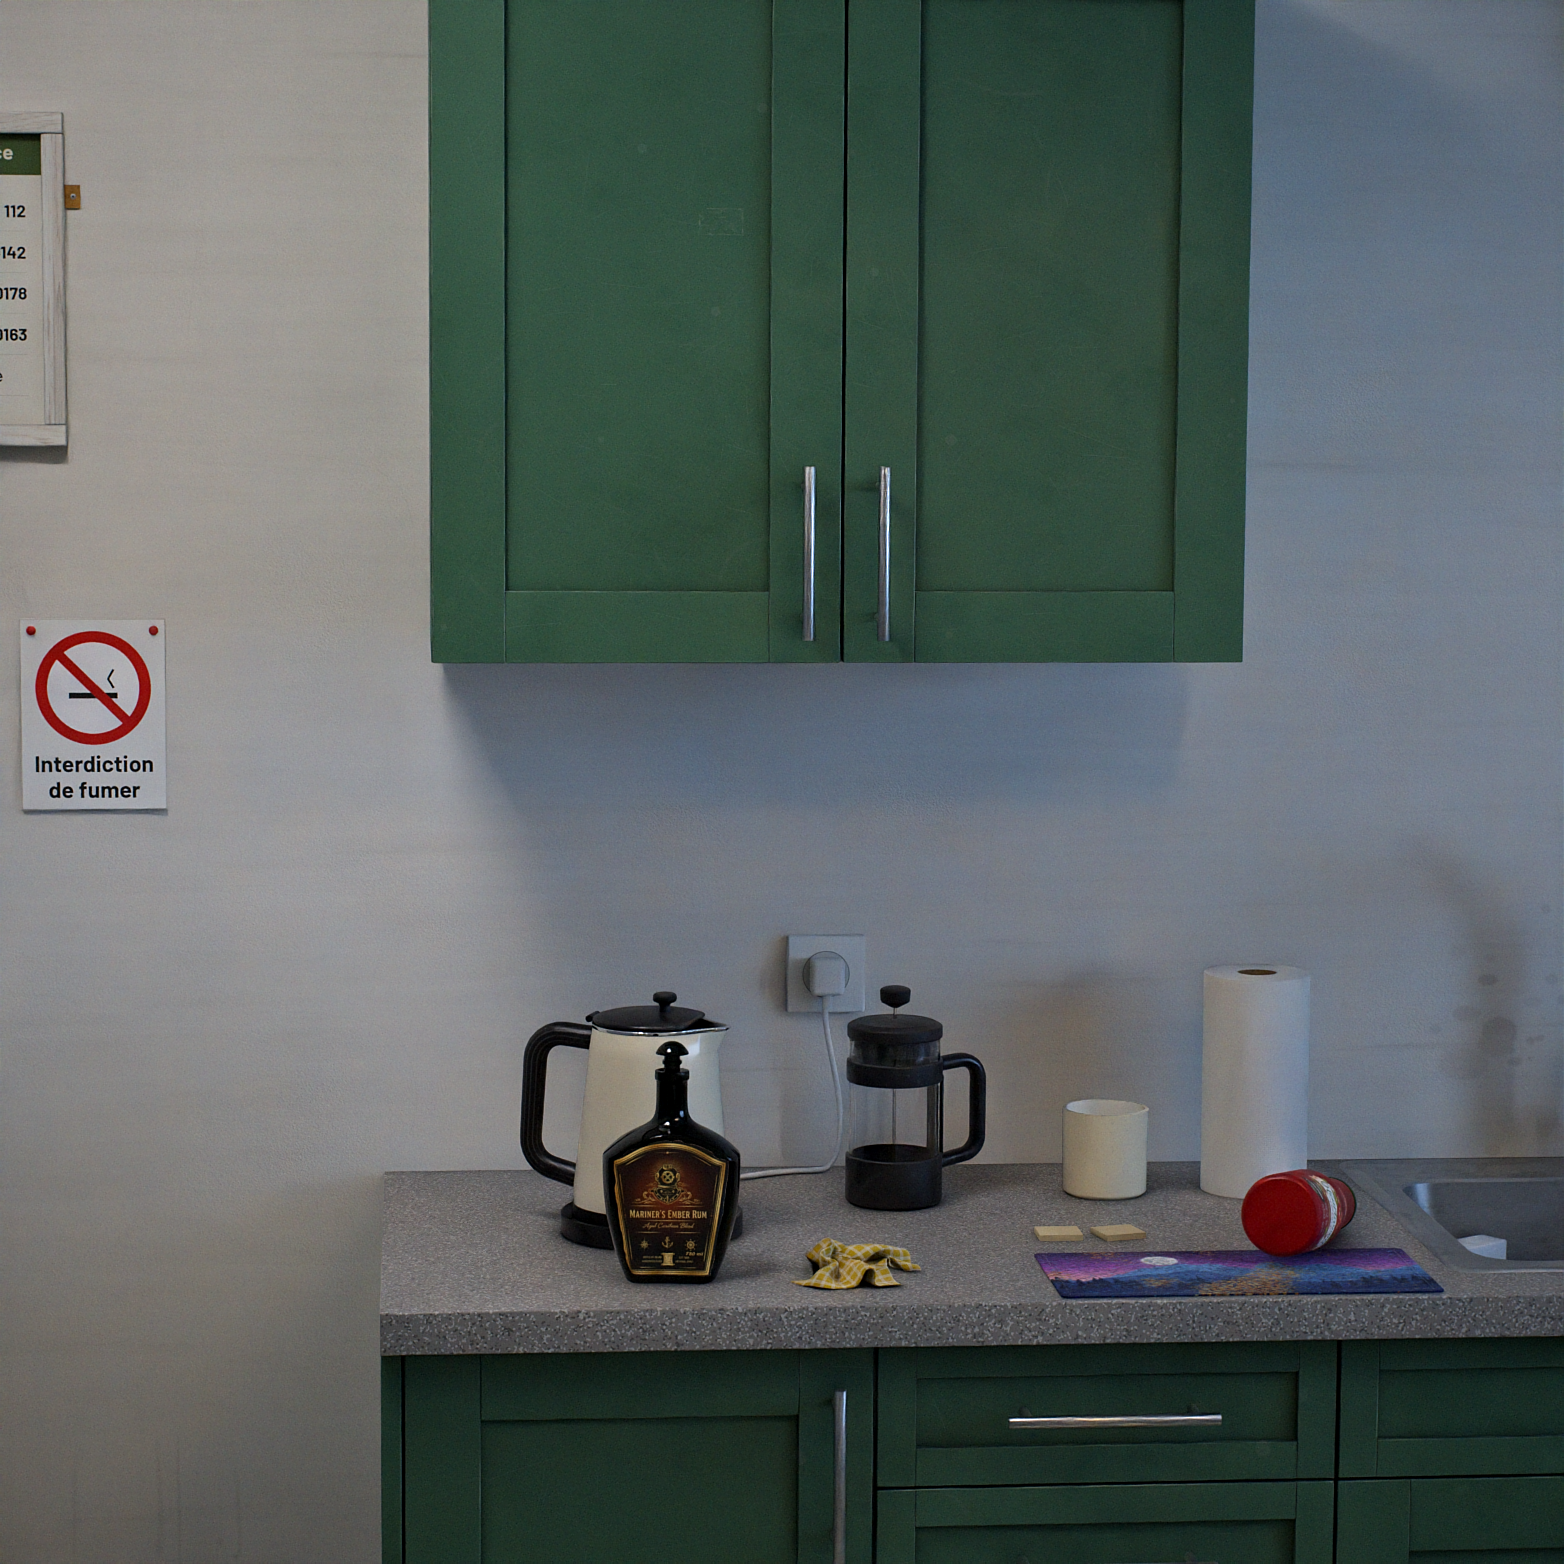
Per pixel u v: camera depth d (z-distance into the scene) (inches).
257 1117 169.62
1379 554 171.28
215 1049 169.14
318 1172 170.12
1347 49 168.73
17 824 167.33
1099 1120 165.07
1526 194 170.11
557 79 153.33
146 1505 171.06
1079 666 170.65
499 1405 148.55
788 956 170.49
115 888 167.99
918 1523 150.51
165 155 164.81
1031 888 171.54
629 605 155.53
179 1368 170.52
